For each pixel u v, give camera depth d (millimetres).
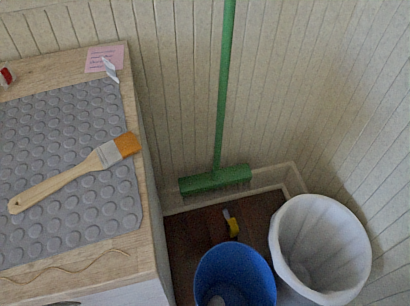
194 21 628
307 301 745
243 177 969
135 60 663
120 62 553
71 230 357
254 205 1256
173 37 643
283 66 789
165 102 784
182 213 1237
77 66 549
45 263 336
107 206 375
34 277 324
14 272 329
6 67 504
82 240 349
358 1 686
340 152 874
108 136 444
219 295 1043
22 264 334
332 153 917
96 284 323
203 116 860
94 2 546
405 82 599
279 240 983
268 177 1225
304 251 995
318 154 1000
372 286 811
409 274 676
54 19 550
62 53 574
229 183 972
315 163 1029
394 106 638
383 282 764
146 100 760
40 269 331
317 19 699
